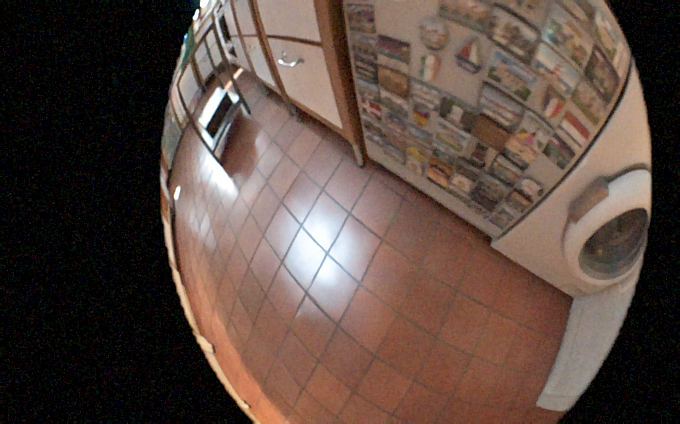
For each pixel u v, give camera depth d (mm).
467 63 264
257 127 885
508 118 284
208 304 398
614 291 233
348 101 513
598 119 160
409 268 626
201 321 297
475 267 626
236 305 472
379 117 505
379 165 790
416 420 378
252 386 295
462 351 501
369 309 562
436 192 604
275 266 588
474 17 212
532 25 165
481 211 510
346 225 681
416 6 248
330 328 520
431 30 258
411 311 564
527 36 178
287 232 651
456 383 445
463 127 367
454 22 237
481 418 355
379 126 533
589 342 253
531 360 441
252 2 371
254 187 723
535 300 553
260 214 670
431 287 600
